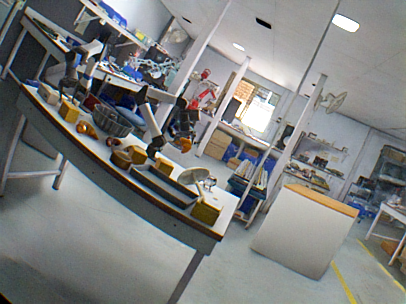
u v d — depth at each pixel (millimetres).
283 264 2280
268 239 2453
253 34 4577
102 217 1555
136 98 1580
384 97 4418
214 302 1231
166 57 5239
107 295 781
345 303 1750
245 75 8067
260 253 2385
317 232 2404
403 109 4590
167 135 5938
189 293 1218
